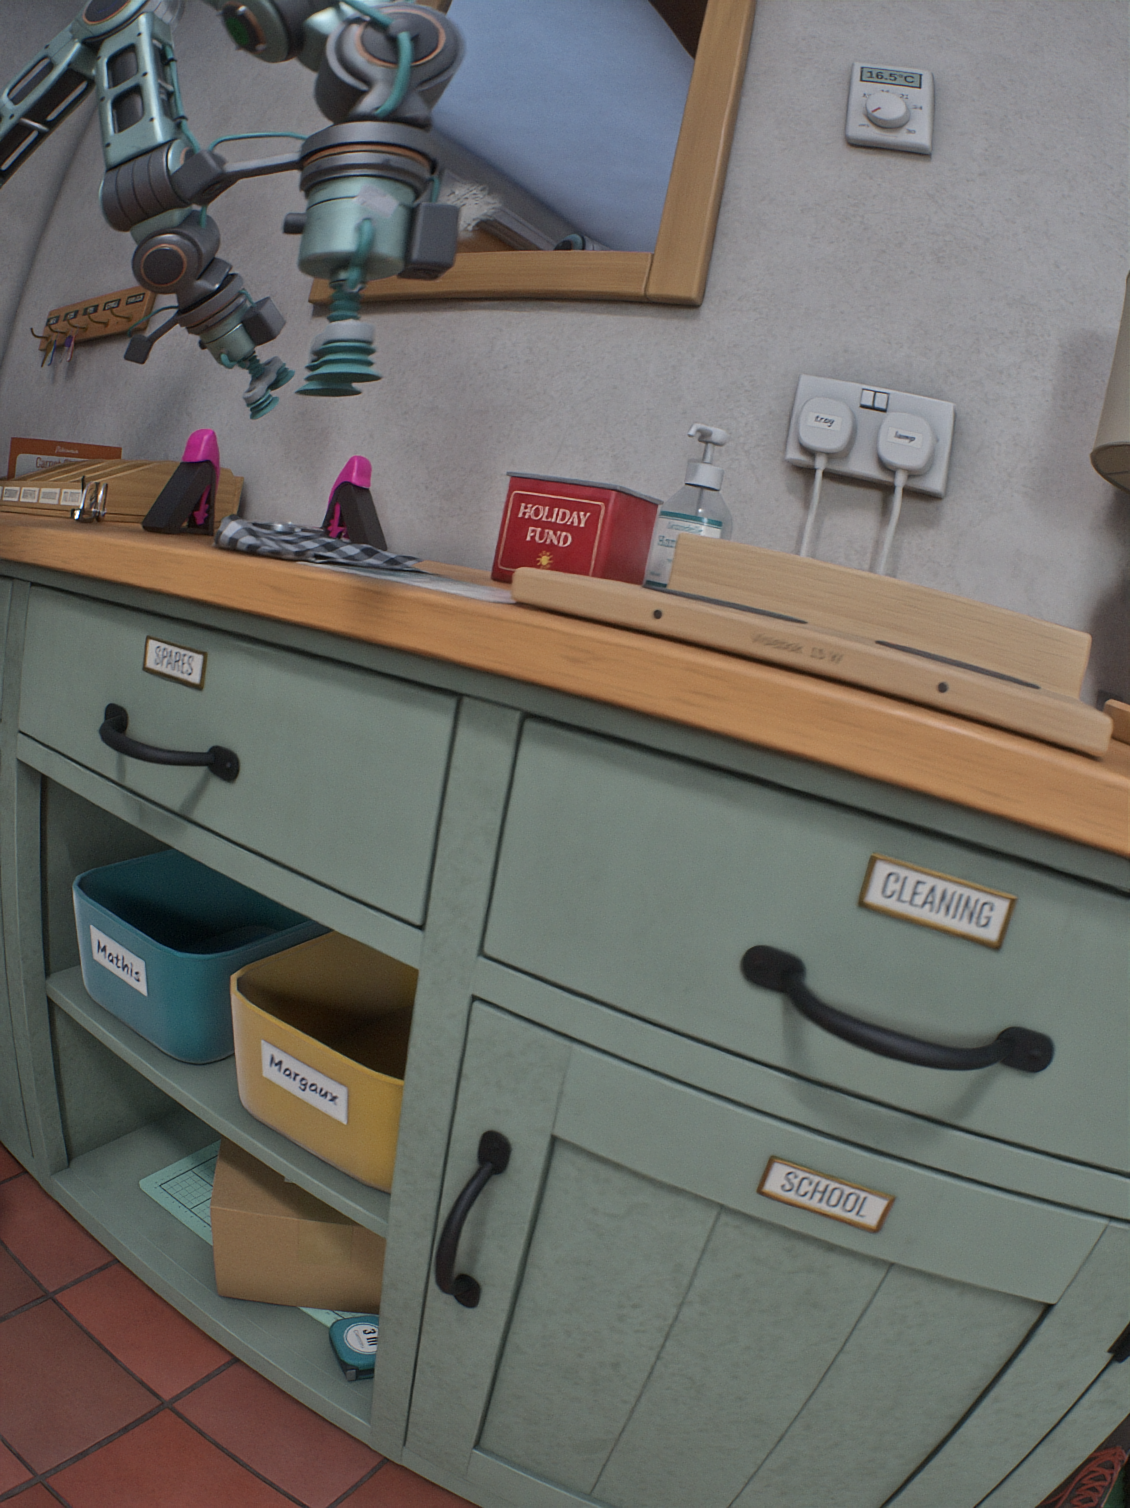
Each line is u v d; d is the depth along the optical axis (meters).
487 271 0.882
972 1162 0.372
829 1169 0.404
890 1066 0.385
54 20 1.000
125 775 0.601
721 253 0.792
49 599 0.632
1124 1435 0.559
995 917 0.356
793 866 0.396
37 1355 0.646
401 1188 0.532
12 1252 0.780
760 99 0.734
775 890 0.401
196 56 1.111
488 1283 0.512
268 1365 0.661
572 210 0.841
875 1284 0.406
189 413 1.148
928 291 0.708
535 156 0.849
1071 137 0.590
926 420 0.703
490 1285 0.512
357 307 0.370
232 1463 0.613
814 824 0.390
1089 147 0.584
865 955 0.386
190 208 0.602
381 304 0.979
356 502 0.873
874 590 0.560
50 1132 0.792
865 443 0.732
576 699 0.435
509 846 0.460
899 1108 0.391
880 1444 0.411
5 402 1.417
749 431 0.812
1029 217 0.641
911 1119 0.385
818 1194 0.407
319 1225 0.711
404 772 0.483
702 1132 0.432
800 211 0.746
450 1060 0.497
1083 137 0.583
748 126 0.748
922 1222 0.384
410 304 0.960
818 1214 0.409
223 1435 0.647
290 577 0.474
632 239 0.818
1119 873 0.331
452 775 0.471
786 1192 0.415
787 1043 0.407
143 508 0.943
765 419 0.803
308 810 0.519
